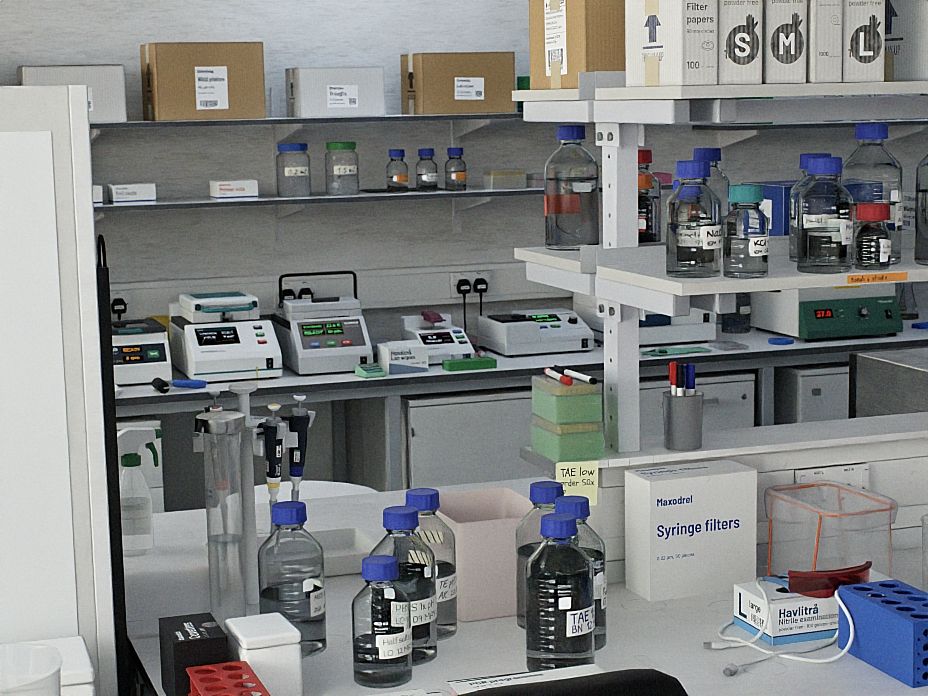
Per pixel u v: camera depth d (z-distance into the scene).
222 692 2.297
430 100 5.682
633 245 2.983
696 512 2.928
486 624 2.812
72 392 2.515
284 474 6.002
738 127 6.051
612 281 2.916
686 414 3.016
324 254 5.964
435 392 5.394
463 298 6.060
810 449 3.125
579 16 3.035
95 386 2.525
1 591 2.518
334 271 5.583
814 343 5.856
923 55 2.798
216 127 5.788
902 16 2.848
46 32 5.574
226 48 5.443
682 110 2.662
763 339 5.975
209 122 5.399
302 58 5.851
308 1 5.832
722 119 2.685
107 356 2.523
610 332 3.027
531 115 3.215
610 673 2.105
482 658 2.642
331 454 6.047
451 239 6.104
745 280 2.691
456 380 5.378
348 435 6.058
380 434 5.711
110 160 5.691
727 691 2.475
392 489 5.389
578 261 3.039
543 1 3.188
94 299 2.508
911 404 3.516
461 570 2.809
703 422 5.710
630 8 2.772
